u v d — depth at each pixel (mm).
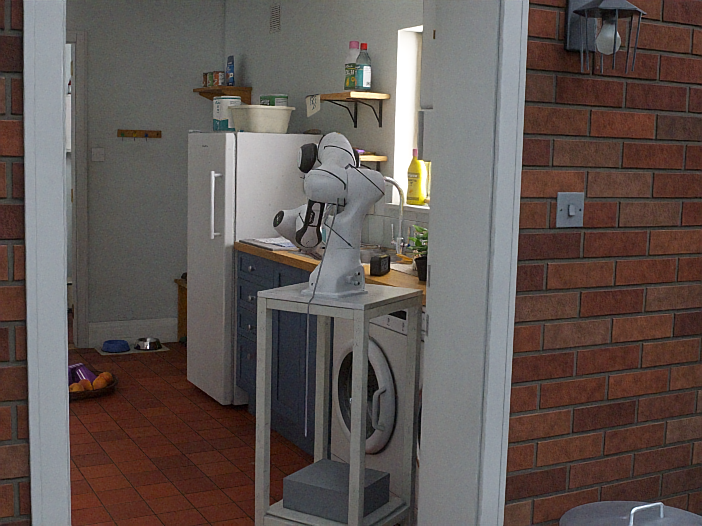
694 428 2608
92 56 6136
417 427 3130
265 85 5924
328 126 5167
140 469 4010
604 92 2304
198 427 4636
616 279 2398
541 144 2232
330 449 4084
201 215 5076
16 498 1760
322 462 3207
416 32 4527
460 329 2310
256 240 4698
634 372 2471
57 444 1771
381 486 3076
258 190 4837
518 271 2246
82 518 3462
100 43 6149
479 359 2244
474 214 2242
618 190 2365
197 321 5198
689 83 2442
